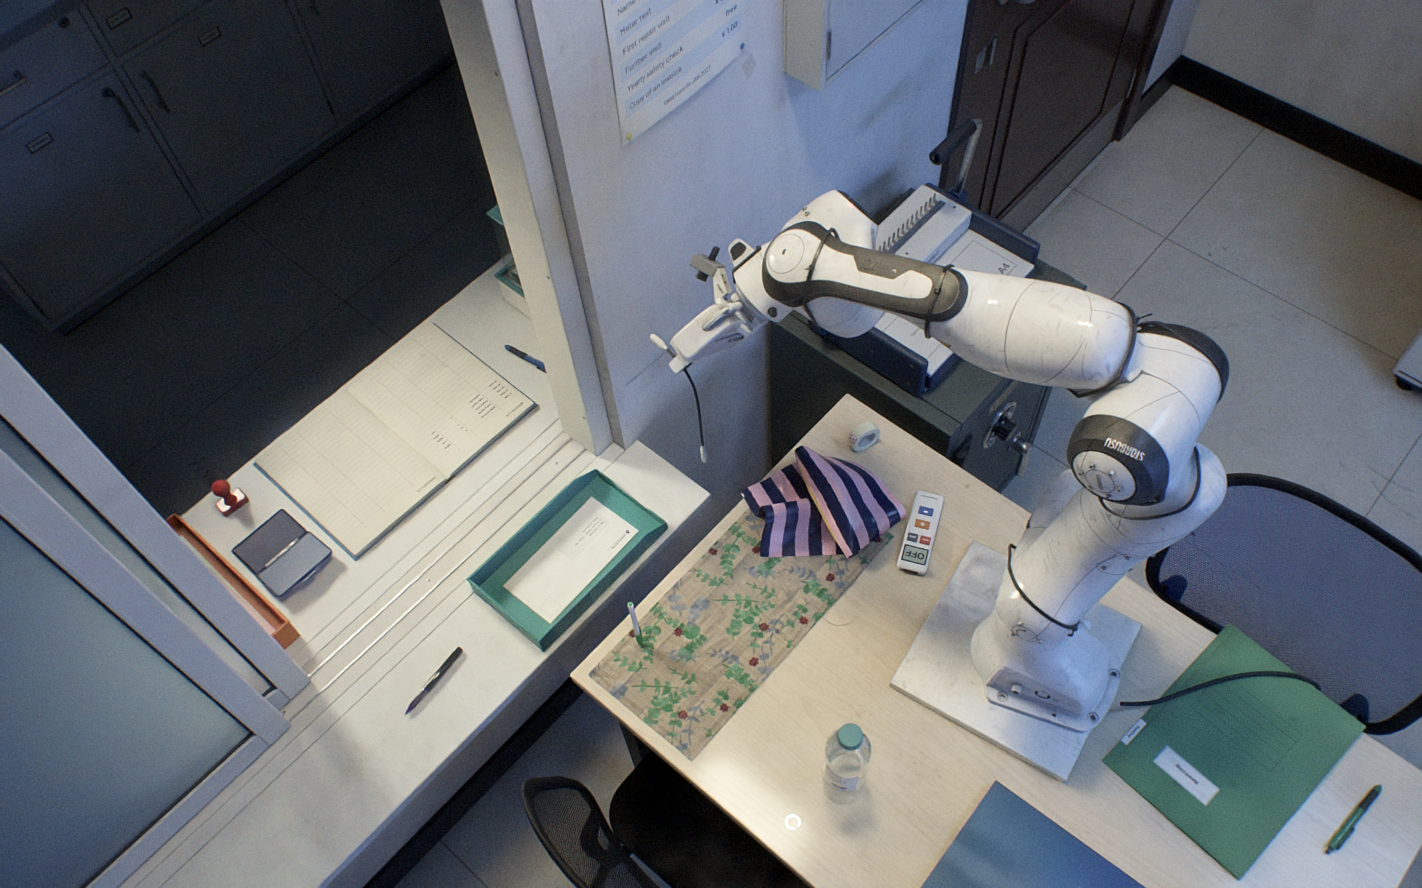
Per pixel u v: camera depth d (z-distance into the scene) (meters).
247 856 1.751
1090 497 1.357
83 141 2.867
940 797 1.703
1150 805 1.686
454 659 1.896
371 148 3.527
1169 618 1.837
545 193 1.565
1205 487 1.240
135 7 2.780
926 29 2.096
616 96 1.517
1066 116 2.952
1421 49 2.987
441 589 1.974
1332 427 2.878
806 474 1.929
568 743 2.529
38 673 1.378
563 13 1.359
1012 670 1.698
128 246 3.128
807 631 1.848
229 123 3.155
